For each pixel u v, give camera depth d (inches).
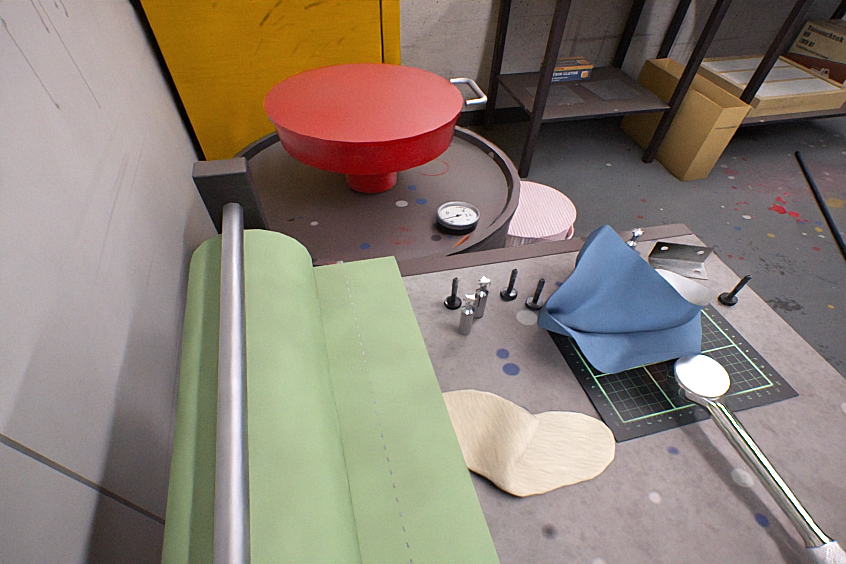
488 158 34.31
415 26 81.58
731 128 79.46
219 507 9.09
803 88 86.54
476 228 28.65
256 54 38.57
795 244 75.34
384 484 12.78
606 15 87.76
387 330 16.48
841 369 58.58
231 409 10.49
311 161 25.65
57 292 18.06
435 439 13.71
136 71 32.60
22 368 15.30
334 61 40.43
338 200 30.31
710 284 21.06
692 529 13.88
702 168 85.84
